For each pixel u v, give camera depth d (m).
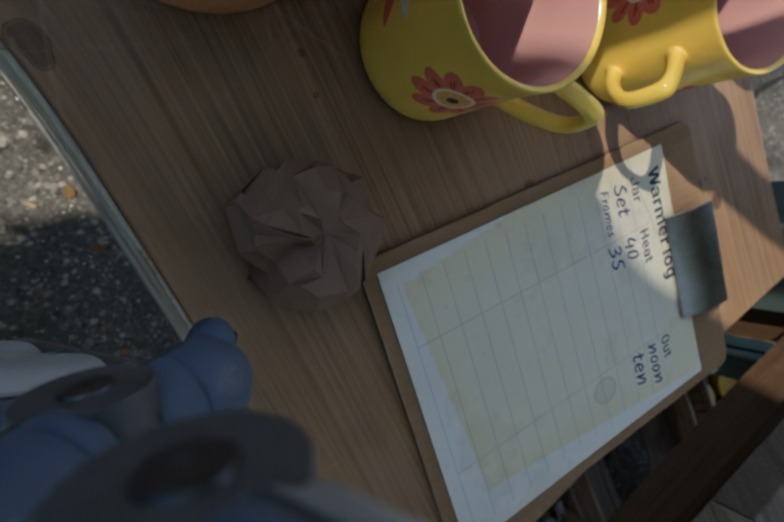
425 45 0.254
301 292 0.255
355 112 0.312
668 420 1.462
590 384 0.421
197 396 0.089
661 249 0.448
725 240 0.498
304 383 0.311
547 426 0.402
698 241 0.451
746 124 0.497
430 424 0.350
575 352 0.410
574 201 0.396
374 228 0.275
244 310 0.291
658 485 0.566
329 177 0.257
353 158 0.314
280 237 0.245
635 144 0.423
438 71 0.260
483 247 0.359
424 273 0.338
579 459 0.421
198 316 0.279
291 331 0.304
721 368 1.064
